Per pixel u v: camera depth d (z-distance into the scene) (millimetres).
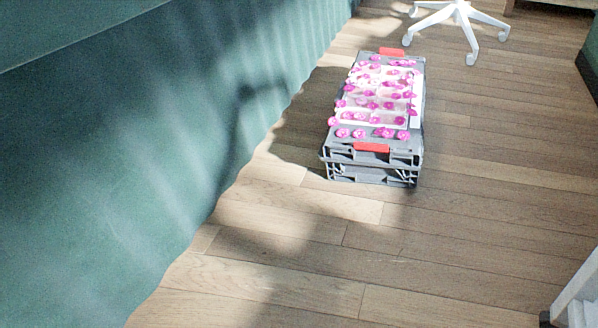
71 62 538
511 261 931
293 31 1293
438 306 821
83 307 619
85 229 596
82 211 585
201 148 857
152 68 681
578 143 1357
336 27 1817
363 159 1024
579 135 1399
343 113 1131
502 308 832
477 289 862
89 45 562
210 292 801
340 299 812
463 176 1161
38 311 551
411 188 1097
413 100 1210
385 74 1368
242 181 1055
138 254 709
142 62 654
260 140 1140
